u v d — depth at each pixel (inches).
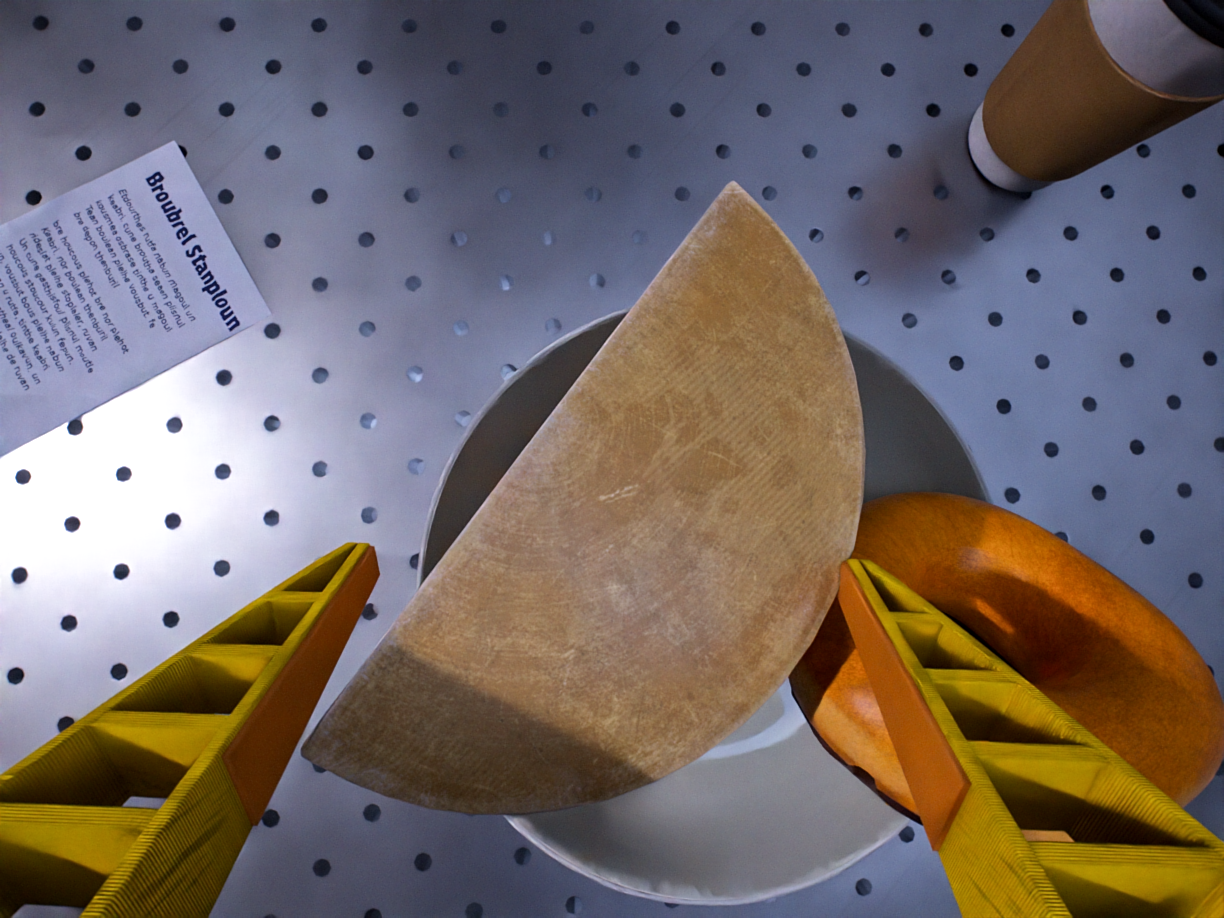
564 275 9.56
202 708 3.87
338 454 9.17
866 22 10.17
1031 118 8.46
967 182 10.01
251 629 4.12
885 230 9.87
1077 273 9.96
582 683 4.40
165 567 8.91
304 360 9.26
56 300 9.14
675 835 8.15
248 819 3.36
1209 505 9.73
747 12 10.09
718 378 4.87
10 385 9.01
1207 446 9.81
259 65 9.62
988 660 3.85
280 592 4.27
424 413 9.28
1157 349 9.91
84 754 3.23
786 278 5.13
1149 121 7.58
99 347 9.10
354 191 9.52
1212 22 6.19
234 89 9.57
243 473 9.08
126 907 2.52
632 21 9.98
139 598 8.86
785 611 4.74
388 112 9.66
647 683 4.49
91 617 8.81
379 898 8.66
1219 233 10.14
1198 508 9.71
